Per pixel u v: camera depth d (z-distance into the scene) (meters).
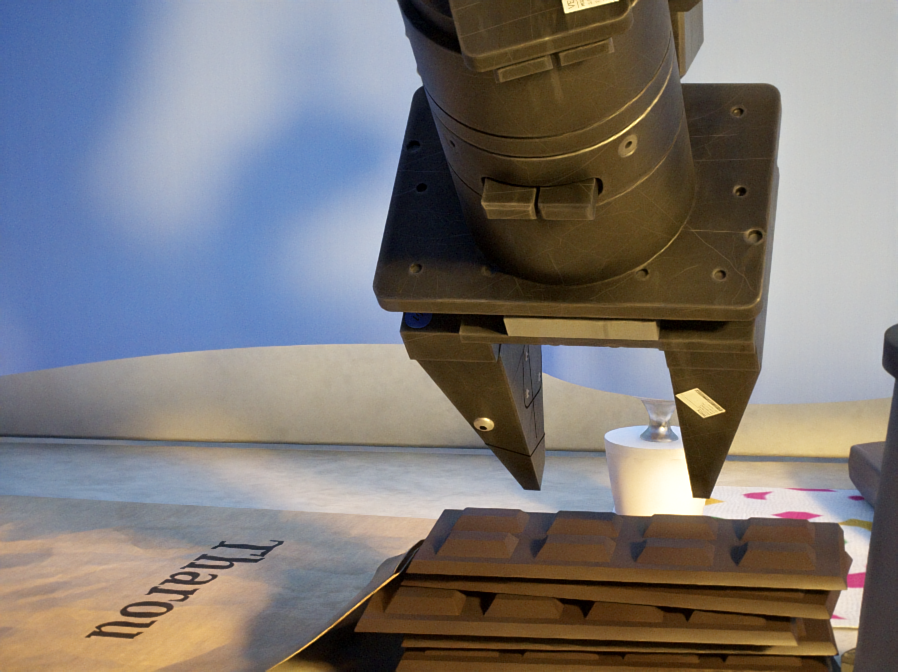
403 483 0.953
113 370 1.041
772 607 0.621
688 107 0.567
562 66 0.473
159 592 0.775
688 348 0.549
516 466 0.627
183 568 0.807
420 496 0.928
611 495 0.926
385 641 0.721
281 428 1.032
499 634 0.627
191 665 0.692
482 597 0.653
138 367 1.039
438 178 0.571
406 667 0.641
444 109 0.502
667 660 0.637
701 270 0.538
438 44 0.477
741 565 0.630
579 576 0.631
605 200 0.516
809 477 0.956
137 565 0.812
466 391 0.597
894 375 0.250
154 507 0.906
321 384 1.025
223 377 1.032
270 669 0.692
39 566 0.812
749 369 0.559
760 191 0.548
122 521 0.882
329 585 0.782
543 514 0.690
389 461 0.998
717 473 0.612
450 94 0.492
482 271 0.551
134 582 0.789
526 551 0.648
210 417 1.037
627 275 0.541
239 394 1.032
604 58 0.476
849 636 0.721
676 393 0.580
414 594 0.644
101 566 0.811
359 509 0.906
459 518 0.675
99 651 0.708
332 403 1.025
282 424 1.031
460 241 0.557
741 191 0.551
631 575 0.629
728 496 0.917
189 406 1.038
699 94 0.569
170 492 0.941
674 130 0.520
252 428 1.034
